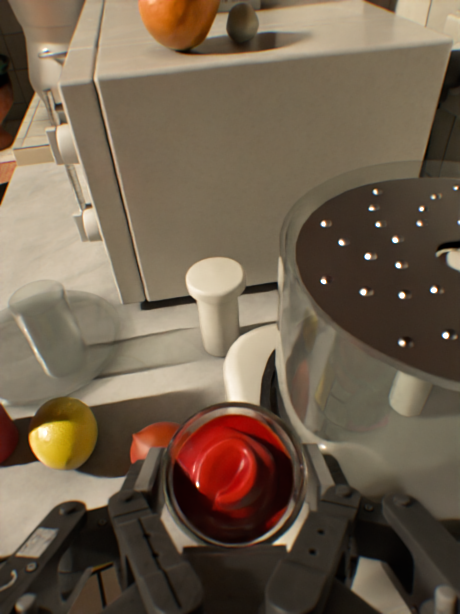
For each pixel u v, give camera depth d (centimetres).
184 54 39.8
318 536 12.4
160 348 50.5
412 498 14.9
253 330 34.8
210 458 18.3
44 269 62.5
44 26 87.5
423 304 18.1
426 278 19.3
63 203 75.9
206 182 44.8
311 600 9.9
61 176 83.5
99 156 41.2
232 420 19.7
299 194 47.6
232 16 39.7
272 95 40.1
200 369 48.0
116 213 45.5
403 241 21.3
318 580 10.4
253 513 17.5
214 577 11.8
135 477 17.8
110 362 49.4
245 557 12.5
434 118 48.5
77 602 32.3
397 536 14.3
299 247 21.5
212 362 48.6
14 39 134.8
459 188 24.5
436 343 16.6
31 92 145.6
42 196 78.2
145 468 17.7
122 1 63.0
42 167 86.8
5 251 66.4
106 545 14.8
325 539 12.2
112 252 48.5
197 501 17.6
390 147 45.7
